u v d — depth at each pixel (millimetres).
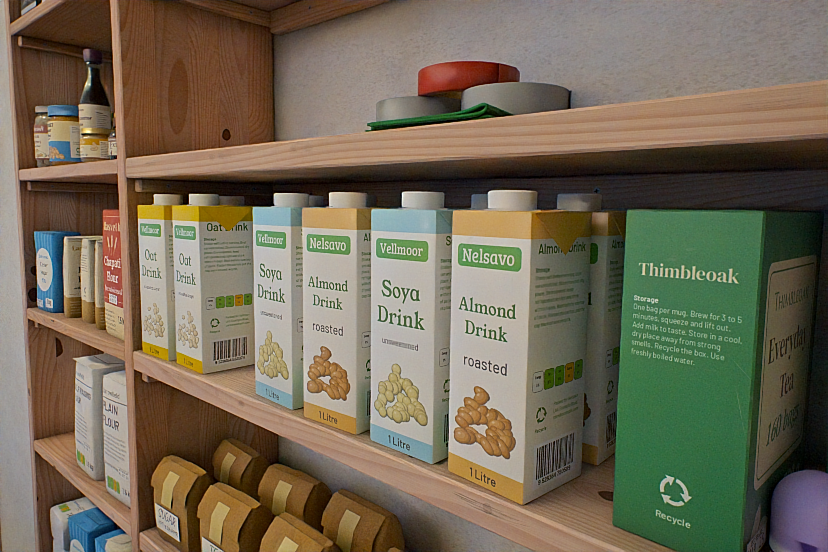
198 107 860
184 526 782
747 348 319
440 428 469
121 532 1051
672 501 353
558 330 413
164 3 814
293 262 573
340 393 532
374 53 794
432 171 559
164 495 805
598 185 571
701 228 331
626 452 371
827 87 271
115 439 919
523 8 638
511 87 513
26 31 1062
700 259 332
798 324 376
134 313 817
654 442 358
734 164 434
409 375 475
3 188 1221
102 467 998
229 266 719
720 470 333
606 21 578
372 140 472
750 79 499
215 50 872
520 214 390
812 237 385
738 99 295
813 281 396
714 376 331
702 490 340
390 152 459
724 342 326
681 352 343
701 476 340
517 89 512
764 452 343
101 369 981
